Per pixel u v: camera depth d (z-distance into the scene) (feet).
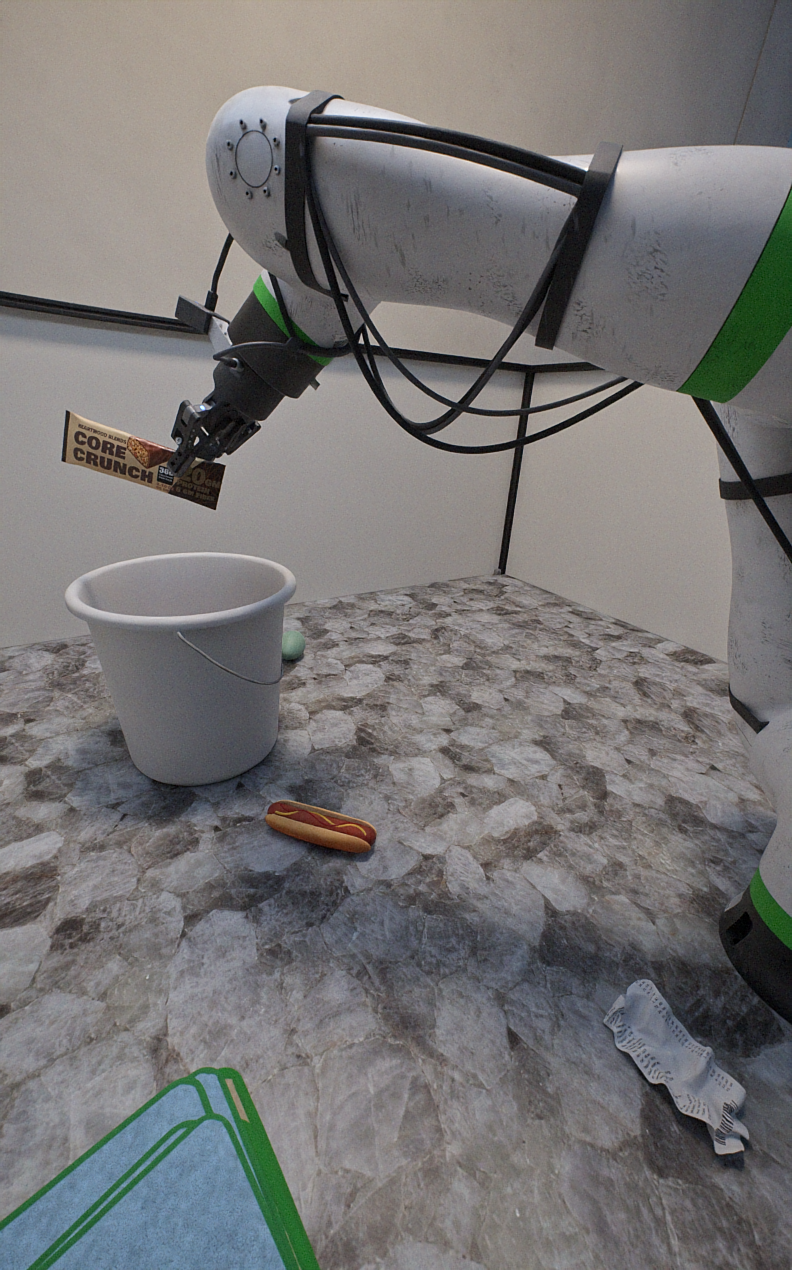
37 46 2.808
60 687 3.110
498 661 3.755
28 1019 1.474
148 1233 1.099
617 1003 1.526
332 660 3.633
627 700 3.320
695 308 1.009
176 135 3.196
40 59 2.827
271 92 1.138
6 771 2.403
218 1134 1.236
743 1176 1.266
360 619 4.366
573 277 1.058
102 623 1.884
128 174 3.144
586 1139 1.297
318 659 3.637
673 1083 1.413
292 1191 1.187
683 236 0.969
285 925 1.760
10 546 3.355
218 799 2.302
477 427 4.955
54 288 3.150
